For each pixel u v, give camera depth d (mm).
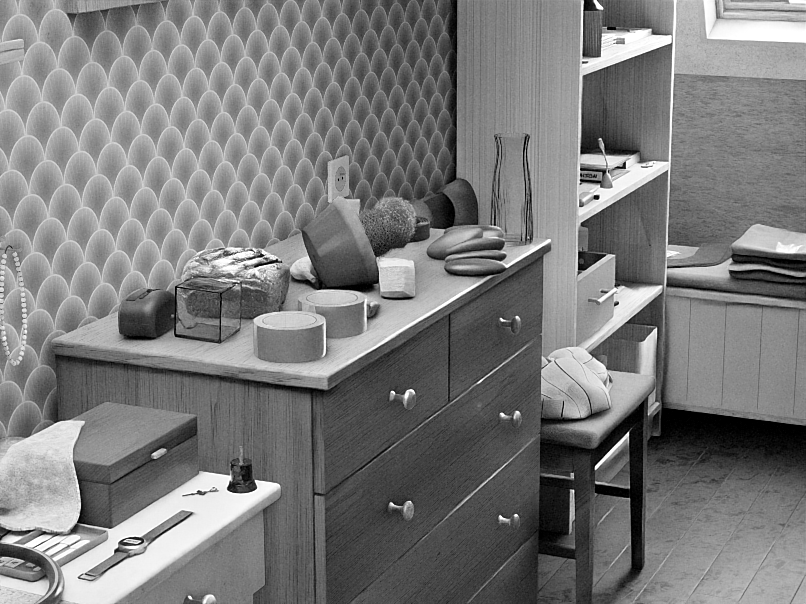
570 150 3914
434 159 3956
